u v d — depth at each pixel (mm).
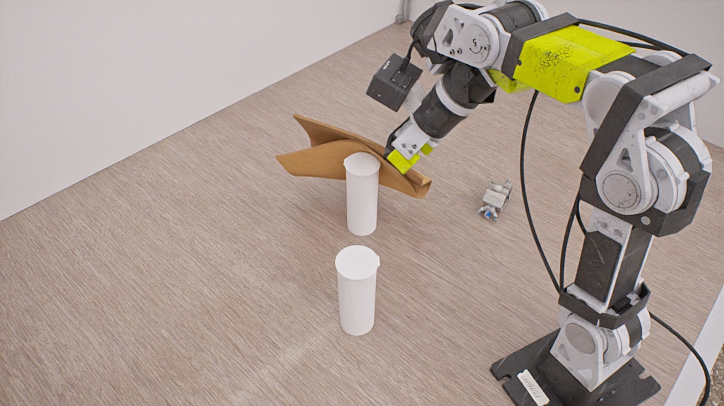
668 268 776
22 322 688
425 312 712
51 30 731
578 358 558
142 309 706
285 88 1108
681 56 413
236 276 749
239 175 906
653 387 631
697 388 644
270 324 694
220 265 763
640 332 527
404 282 748
